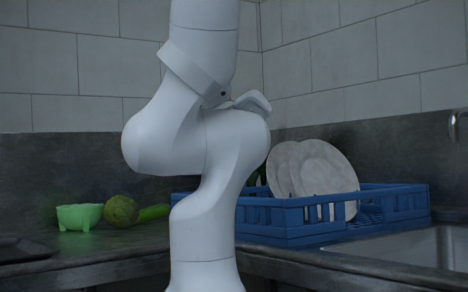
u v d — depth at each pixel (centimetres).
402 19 160.3
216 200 84.8
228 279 84.5
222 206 85.3
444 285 68.9
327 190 134.6
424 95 154.7
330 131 183.3
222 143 85.3
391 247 120.1
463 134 142.9
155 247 108.1
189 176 191.9
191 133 83.4
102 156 173.1
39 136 161.7
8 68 159.2
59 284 96.4
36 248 114.9
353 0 175.8
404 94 160.4
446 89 148.9
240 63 209.9
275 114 210.5
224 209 85.6
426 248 127.5
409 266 85.4
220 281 83.6
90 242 129.8
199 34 78.0
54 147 164.2
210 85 80.8
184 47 79.3
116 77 179.2
